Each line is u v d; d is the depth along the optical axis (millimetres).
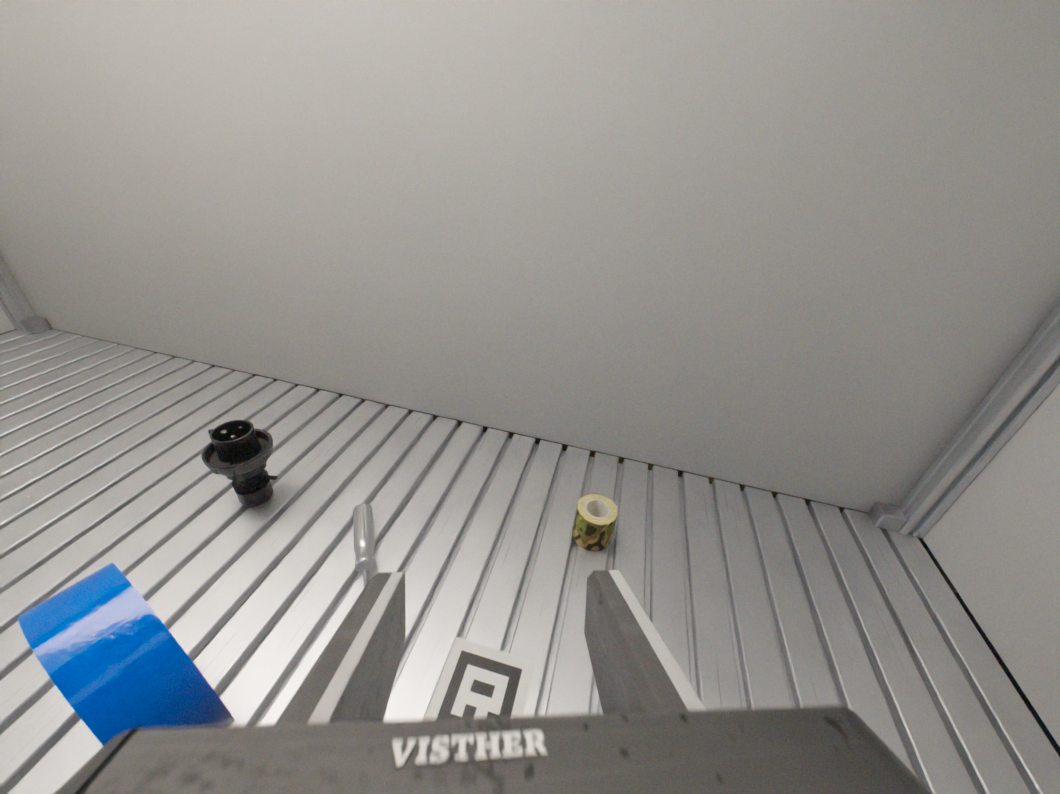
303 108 536
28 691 364
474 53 461
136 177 651
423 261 601
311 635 424
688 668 422
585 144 477
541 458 669
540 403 674
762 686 413
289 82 524
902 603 502
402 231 586
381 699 93
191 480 576
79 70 587
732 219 478
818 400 558
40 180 702
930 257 449
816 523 608
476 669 406
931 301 469
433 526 543
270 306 714
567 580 506
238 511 542
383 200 570
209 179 621
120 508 535
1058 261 425
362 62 493
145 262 735
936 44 371
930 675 434
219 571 472
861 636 474
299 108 537
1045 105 373
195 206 651
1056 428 446
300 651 411
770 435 601
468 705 380
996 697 421
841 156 426
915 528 590
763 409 583
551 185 508
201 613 430
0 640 395
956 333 479
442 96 489
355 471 619
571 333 599
